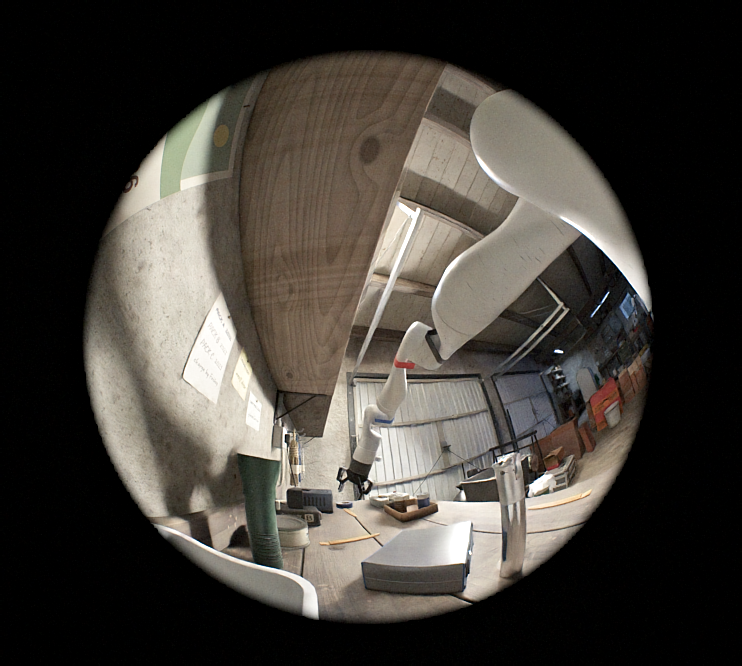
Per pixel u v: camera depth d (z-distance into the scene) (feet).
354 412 6.817
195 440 0.454
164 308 0.326
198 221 0.384
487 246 0.491
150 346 0.266
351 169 0.609
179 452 0.319
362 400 7.401
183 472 0.293
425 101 0.279
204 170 0.253
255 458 0.518
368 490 1.543
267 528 0.354
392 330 8.897
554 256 0.295
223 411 0.781
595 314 9.013
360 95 0.270
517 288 0.451
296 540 0.488
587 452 2.145
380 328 8.766
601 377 7.527
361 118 0.388
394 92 0.251
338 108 0.328
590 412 4.024
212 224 0.485
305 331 1.448
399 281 6.425
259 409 1.474
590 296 7.055
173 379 0.383
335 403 6.795
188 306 0.471
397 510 1.106
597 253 4.159
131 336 0.177
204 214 0.402
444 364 9.602
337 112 0.347
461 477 5.772
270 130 0.351
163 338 0.333
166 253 0.275
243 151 0.394
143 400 0.205
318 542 0.578
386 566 0.236
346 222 0.832
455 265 0.618
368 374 8.000
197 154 0.164
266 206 0.680
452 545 0.279
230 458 0.747
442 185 3.945
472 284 0.551
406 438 6.661
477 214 4.601
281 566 0.234
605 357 6.801
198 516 0.206
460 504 0.978
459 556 0.197
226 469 0.656
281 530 0.496
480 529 0.446
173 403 0.363
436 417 7.579
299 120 0.349
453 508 0.940
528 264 0.381
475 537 0.387
